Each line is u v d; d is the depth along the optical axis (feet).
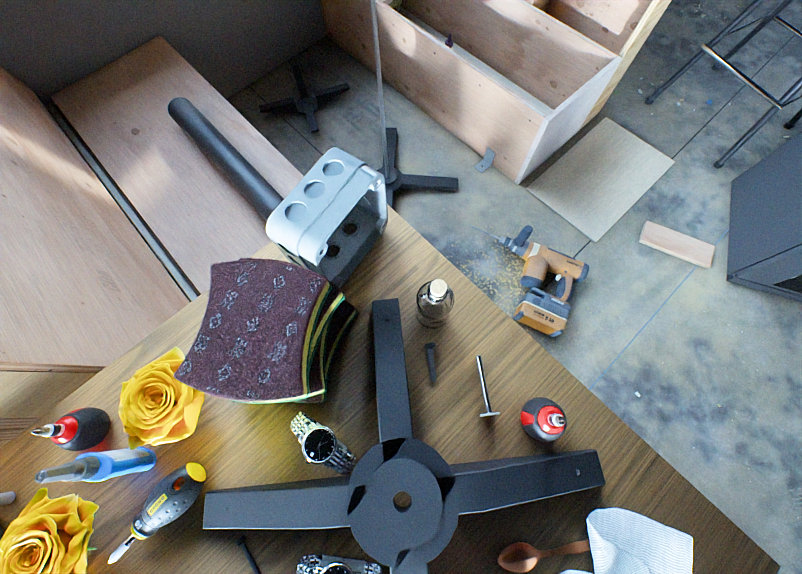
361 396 1.295
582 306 4.053
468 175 4.734
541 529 1.134
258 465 1.225
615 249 4.289
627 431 1.226
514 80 5.094
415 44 4.350
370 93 5.307
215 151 3.252
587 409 1.255
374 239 1.502
